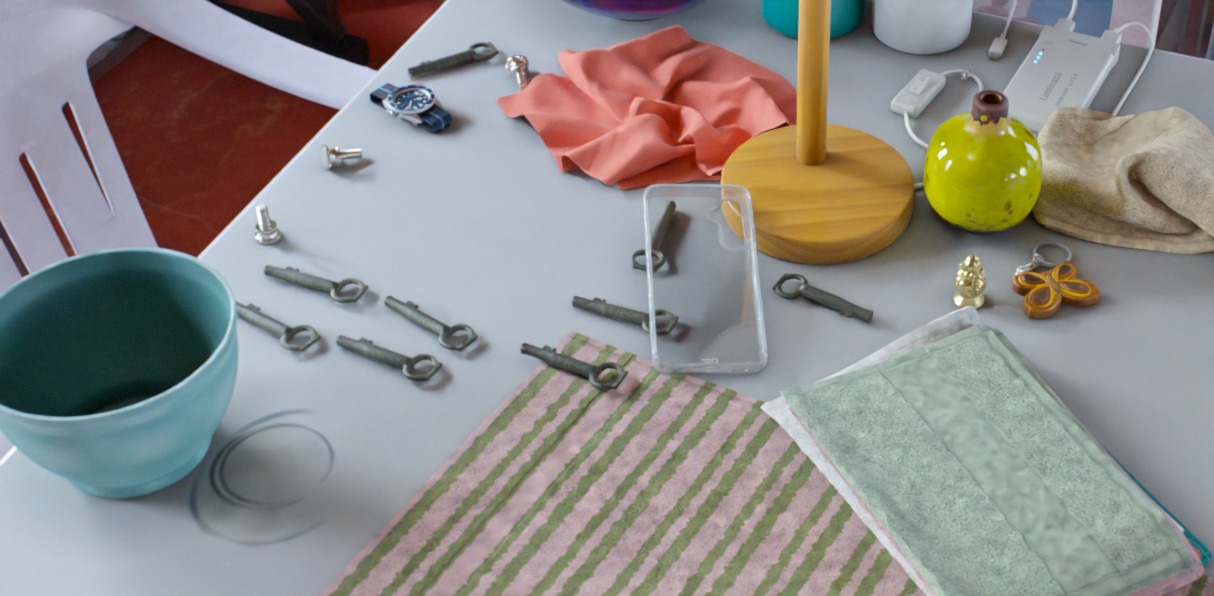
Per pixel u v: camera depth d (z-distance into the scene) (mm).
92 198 1717
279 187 1455
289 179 1464
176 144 2667
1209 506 1236
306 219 1426
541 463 1233
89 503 1193
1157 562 1157
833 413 1237
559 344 1324
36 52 1643
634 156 1473
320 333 1327
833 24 1644
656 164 1484
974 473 1201
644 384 1296
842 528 1200
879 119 1565
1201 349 1358
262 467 1224
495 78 1585
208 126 2705
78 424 1106
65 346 1234
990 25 1688
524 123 1537
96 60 2296
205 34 1709
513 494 1210
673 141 1519
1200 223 1433
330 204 1442
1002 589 1127
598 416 1269
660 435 1258
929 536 1156
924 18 1618
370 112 1539
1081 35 1652
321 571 1158
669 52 1619
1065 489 1195
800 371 1320
